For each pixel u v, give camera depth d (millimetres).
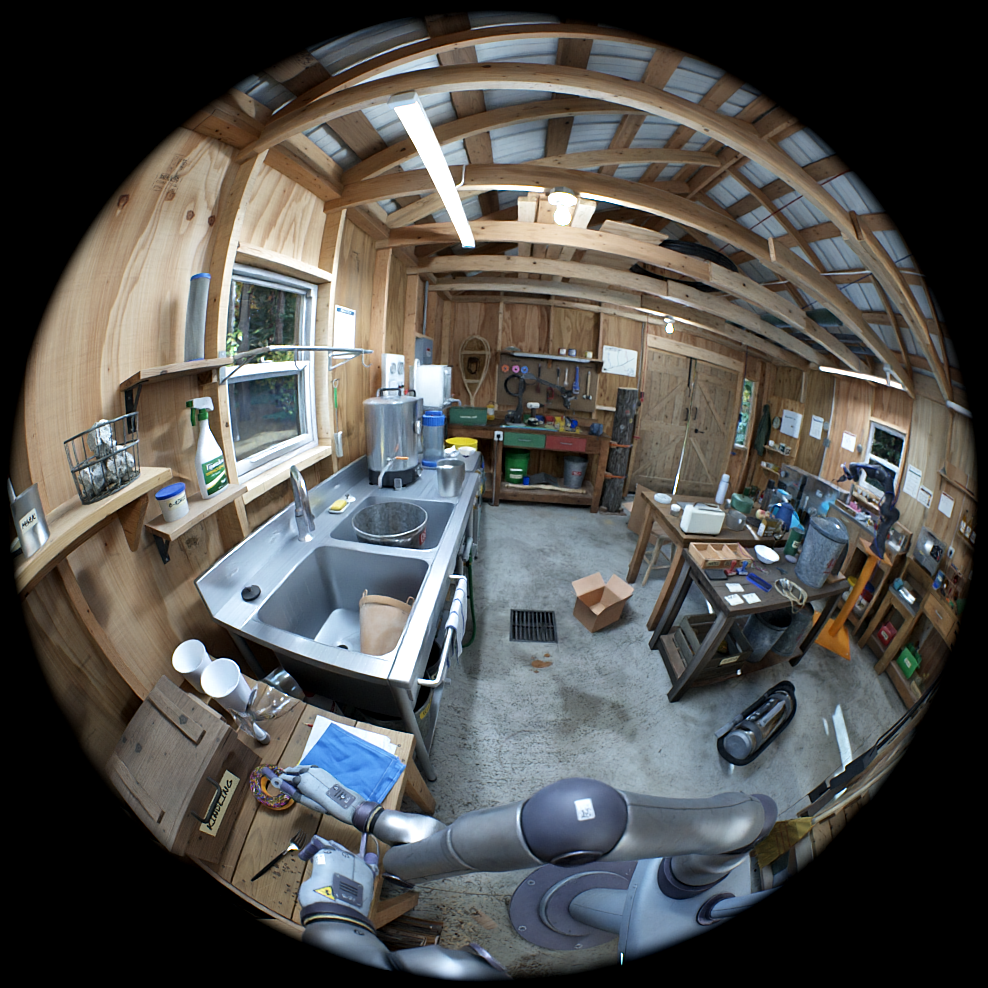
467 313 3396
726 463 3763
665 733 1074
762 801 141
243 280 616
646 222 2446
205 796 138
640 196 741
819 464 2364
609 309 3162
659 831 122
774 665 1273
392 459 1425
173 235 242
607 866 456
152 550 442
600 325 3255
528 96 511
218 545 717
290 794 229
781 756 658
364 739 455
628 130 751
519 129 801
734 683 1254
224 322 538
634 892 140
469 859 130
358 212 981
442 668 655
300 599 868
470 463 1964
